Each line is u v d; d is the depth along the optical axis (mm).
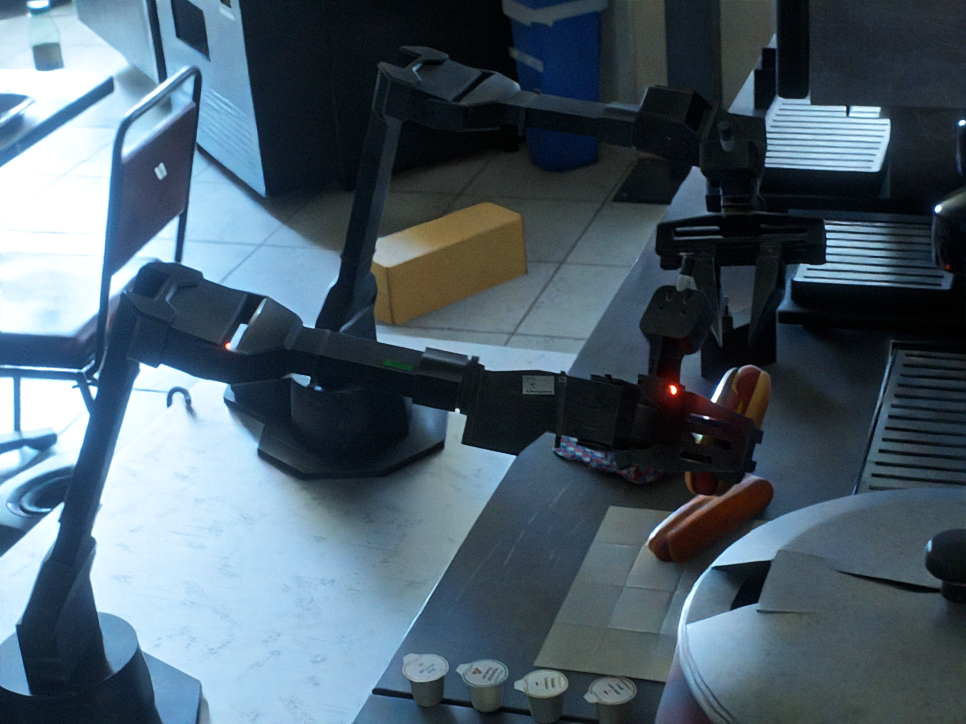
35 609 1495
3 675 1551
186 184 3410
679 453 1482
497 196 4947
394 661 1522
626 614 1555
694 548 1607
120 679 1548
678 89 1735
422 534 1858
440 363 1401
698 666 995
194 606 1773
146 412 3970
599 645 1519
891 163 2174
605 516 1698
